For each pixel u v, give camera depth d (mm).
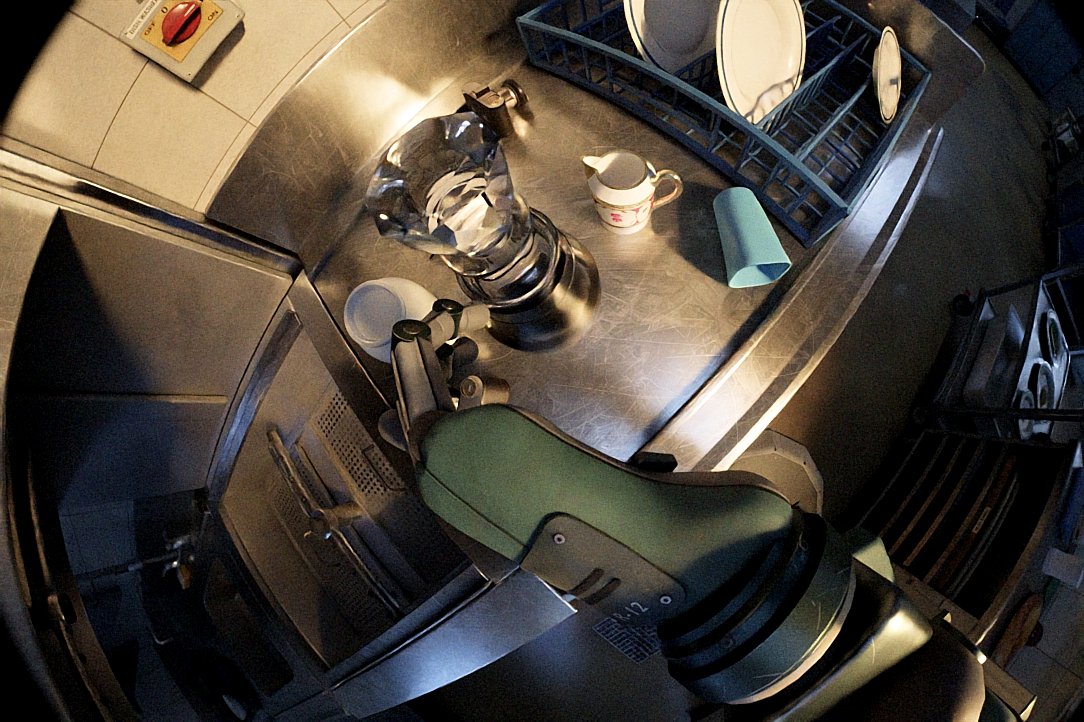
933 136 274
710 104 267
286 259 447
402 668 402
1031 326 414
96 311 156
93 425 192
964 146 866
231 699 506
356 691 422
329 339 445
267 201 356
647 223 368
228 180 276
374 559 595
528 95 408
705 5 264
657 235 366
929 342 980
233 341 428
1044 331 388
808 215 332
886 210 307
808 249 332
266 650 646
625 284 370
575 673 1192
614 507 79
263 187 334
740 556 69
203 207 291
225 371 445
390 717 1035
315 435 627
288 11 175
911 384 998
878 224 311
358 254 441
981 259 884
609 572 75
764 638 55
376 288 346
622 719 1131
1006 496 383
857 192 232
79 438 163
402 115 429
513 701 1232
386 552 597
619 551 74
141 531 378
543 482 80
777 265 316
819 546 68
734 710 61
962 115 838
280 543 613
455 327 153
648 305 364
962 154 879
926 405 885
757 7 198
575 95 394
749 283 343
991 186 820
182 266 267
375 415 422
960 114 843
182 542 503
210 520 520
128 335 224
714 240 354
